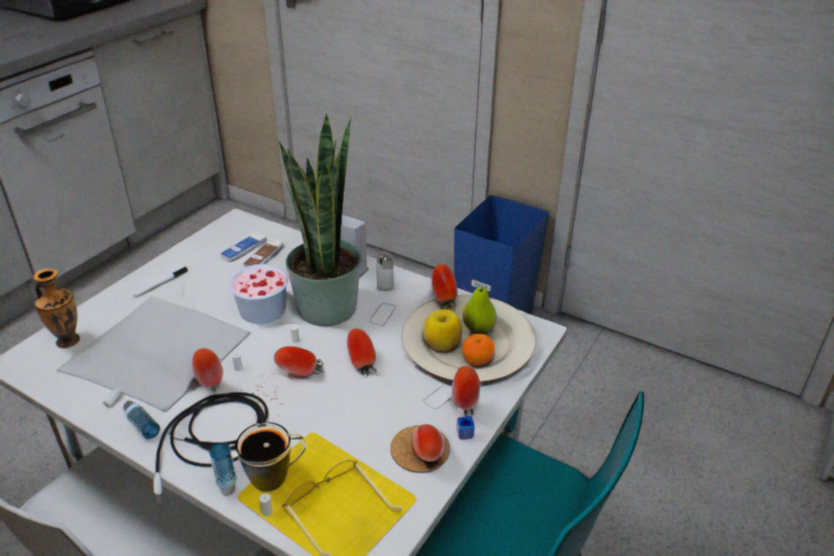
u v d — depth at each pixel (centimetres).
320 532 109.3
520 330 145.6
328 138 136.9
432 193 275.6
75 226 269.7
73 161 260.5
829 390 229.4
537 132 239.3
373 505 113.4
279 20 273.2
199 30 293.4
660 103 213.4
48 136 248.9
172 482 117.0
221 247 172.3
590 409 232.2
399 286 160.3
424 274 291.4
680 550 190.9
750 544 192.3
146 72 277.3
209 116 312.7
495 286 243.4
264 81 292.4
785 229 212.1
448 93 250.1
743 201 214.7
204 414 129.0
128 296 156.7
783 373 235.3
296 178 131.9
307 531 108.1
